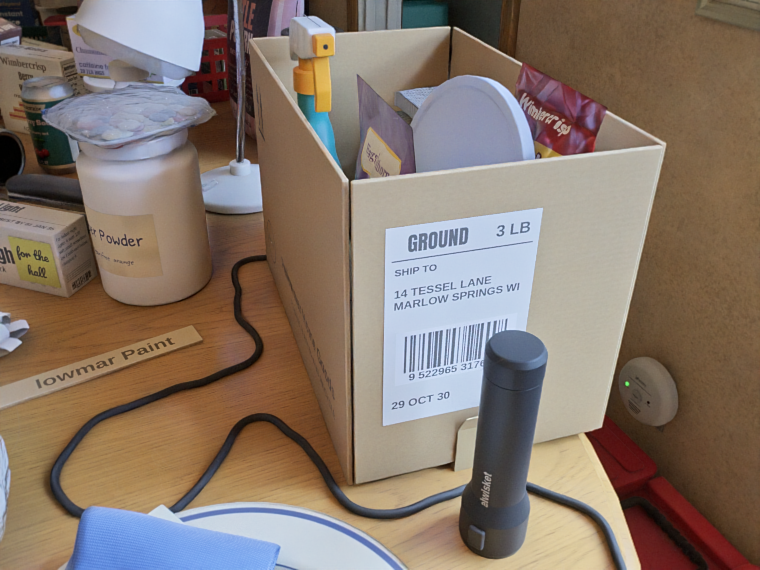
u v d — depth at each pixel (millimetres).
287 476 526
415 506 496
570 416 542
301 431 567
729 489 1157
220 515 469
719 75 1015
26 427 567
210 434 563
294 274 608
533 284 464
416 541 478
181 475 526
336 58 700
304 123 470
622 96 1202
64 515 494
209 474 520
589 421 552
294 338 672
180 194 673
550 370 510
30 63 1052
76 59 978
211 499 507
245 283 755
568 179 430
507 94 481
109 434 562
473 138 506
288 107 515
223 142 1106
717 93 1025
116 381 616
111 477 524
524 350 399
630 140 473
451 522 492
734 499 1152
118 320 695
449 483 522
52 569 457
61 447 549
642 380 1230
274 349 657
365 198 395
